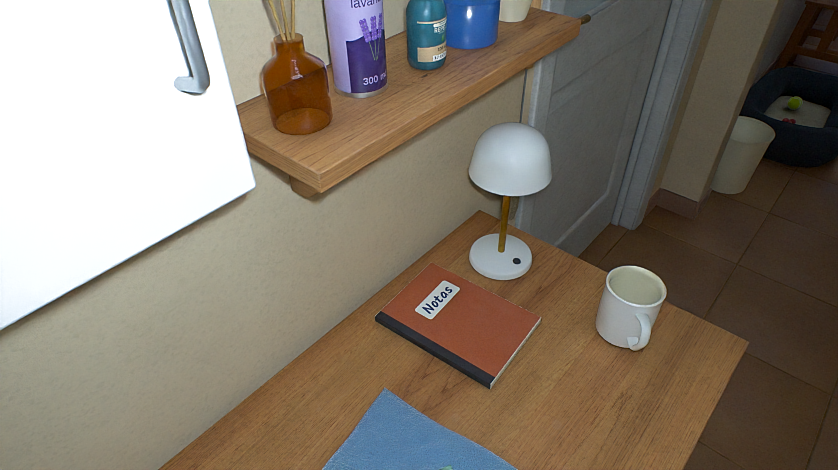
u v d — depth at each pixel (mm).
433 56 608
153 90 328
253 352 760
